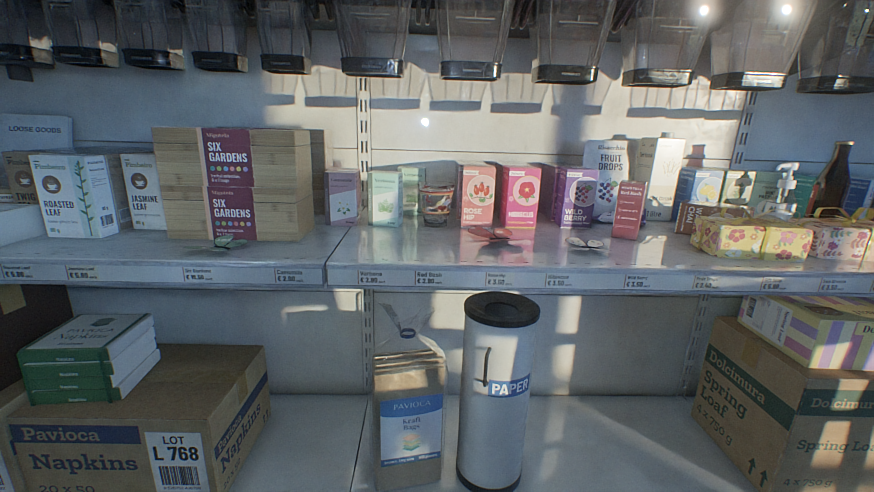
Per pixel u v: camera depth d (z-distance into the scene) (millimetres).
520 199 894
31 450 847
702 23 676
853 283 679
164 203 729
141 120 1035
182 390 923
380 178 862
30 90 1007
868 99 1081
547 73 650
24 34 972
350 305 1201
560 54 1023
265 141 703
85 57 621
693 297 1231
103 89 1012
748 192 991
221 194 725
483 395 869
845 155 1122
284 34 990
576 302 1223
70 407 857
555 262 681
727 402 1081
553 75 650
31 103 1015
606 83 1047
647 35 936
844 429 889
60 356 838
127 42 984
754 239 722
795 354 918
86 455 852
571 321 1240
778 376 927
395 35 999
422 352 943
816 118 1091
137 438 843
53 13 906
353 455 1044
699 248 779
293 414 1185
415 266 646
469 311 849
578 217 917
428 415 900
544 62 1028
